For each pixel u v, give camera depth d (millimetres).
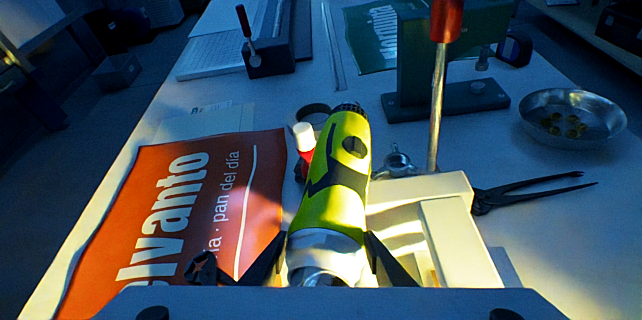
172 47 3737
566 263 423
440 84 337
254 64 870
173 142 754
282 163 647
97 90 3214
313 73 895
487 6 554
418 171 435
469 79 756
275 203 569
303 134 454
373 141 654
